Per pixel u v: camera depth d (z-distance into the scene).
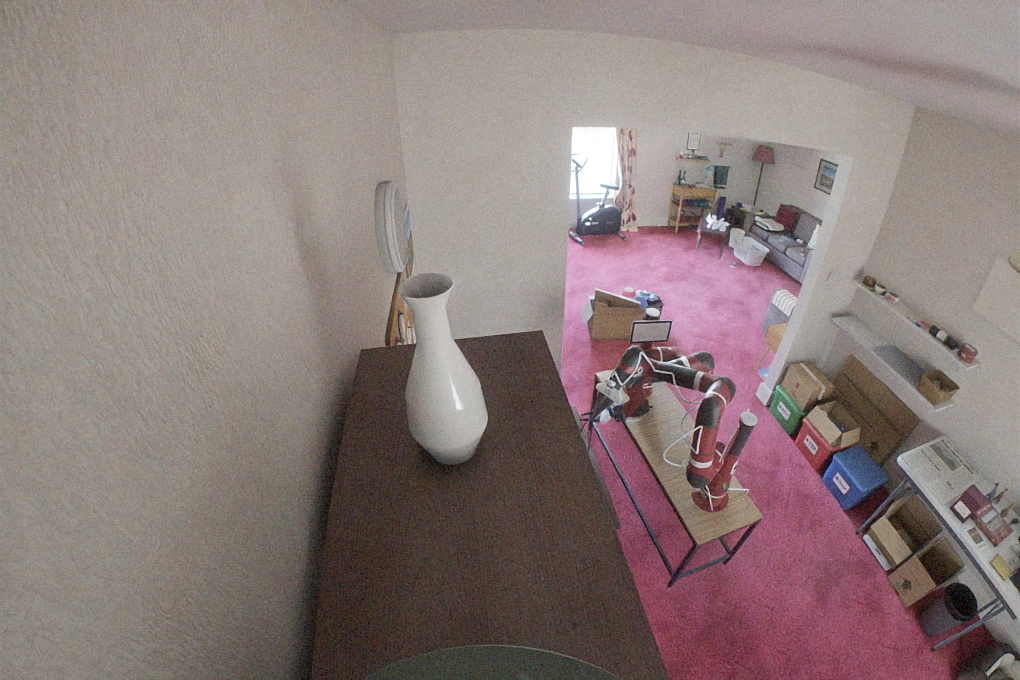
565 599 0.378
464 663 0.210
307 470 0.474
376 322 1.007
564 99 1.726
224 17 0.278
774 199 6.553
